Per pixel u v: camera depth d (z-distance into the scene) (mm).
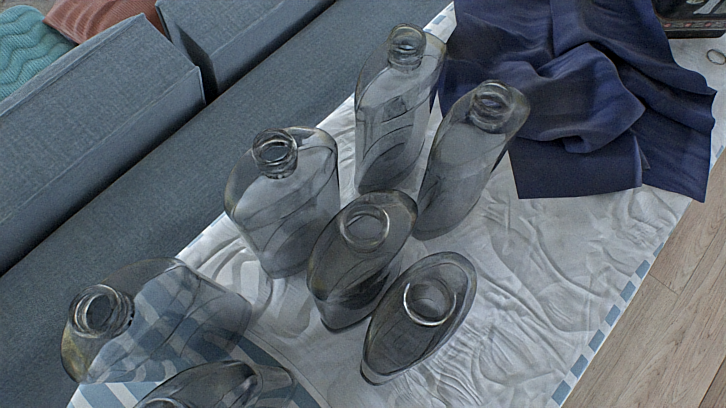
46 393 547
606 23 567
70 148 553
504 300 433
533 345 417
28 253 582
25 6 1132
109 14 1044
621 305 435
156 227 571
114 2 1052
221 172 603
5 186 529
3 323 522
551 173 485
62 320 527
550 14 561
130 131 587
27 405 534
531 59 534
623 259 448
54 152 548
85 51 582
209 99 792
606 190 469
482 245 454
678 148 498
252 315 425
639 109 474
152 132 636
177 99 620
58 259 553
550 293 436
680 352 1282
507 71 520
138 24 603
